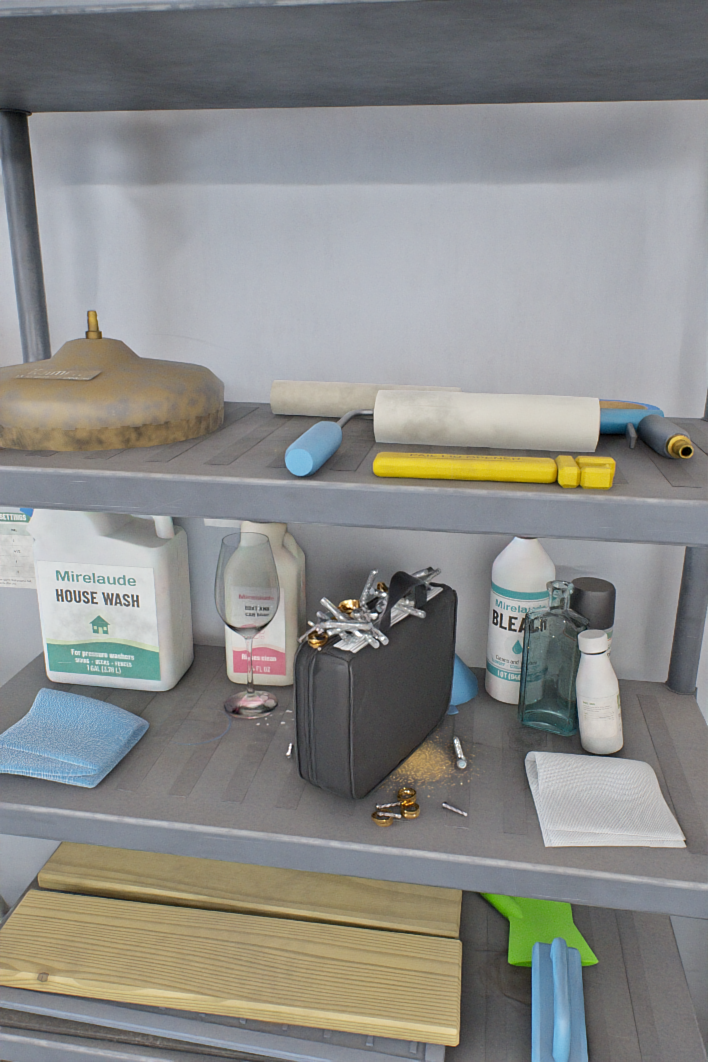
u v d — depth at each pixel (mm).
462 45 711
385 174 1085
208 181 1123
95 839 867
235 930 1080
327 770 857
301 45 716
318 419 999
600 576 1201
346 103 971
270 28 665
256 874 1179
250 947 1053
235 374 1198
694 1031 996
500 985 1057
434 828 844
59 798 885
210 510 734
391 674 866
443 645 975
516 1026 1001
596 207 1056
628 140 1028
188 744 987
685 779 928
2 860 1550
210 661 1192
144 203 1145
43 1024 985
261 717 1047
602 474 690
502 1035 988
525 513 689
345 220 1110
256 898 1134
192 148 1113
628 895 784
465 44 707
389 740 889
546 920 1144
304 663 834
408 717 918
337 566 1262
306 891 1148
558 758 915
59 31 680
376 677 842
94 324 909
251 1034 962
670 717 1057
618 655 1233
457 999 982
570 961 1026
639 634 1218
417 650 911
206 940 1063
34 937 1065
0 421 820
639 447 861
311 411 1001
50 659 1112
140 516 1290
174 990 990
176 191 1134
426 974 1015
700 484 716
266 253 1139
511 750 980
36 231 1085
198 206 1135
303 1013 965
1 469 756
